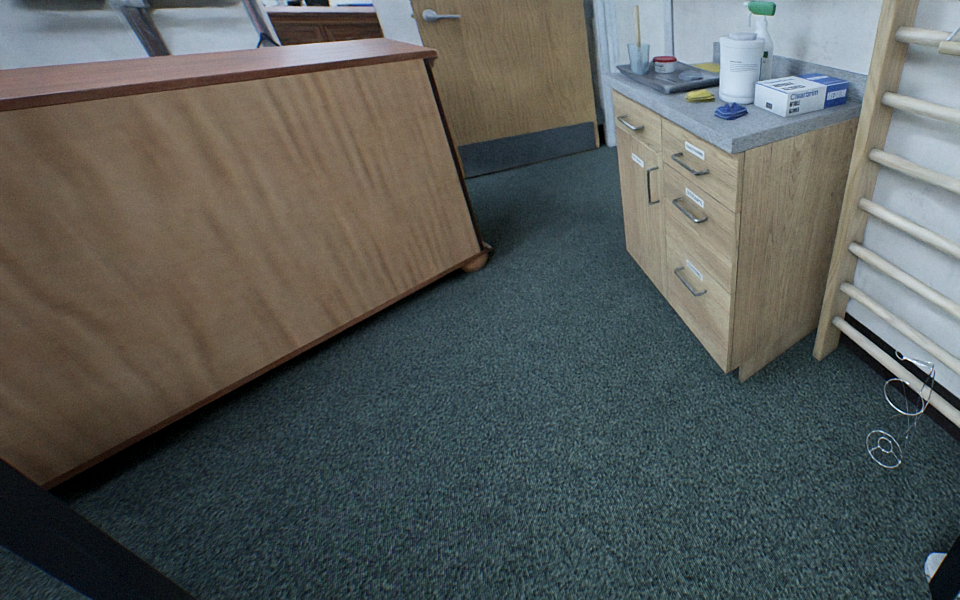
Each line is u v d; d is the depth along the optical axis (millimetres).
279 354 1181
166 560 843
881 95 931
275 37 1828
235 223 1037
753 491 985
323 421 1111
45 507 561
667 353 1342
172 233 951
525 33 2336
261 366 1153
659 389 1223
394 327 1411
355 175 1231
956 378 1066
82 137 819
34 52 1473
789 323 1305
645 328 1436
